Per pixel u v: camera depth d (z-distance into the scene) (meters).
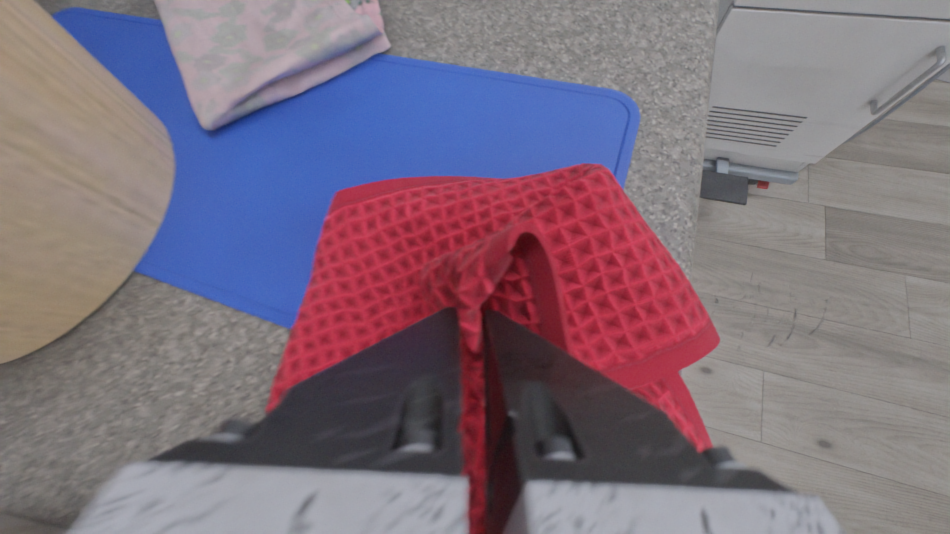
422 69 0.203
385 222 0.145
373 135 0.192
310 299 0.147
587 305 0.117
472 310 0.093
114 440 0.154
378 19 0.214
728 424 0.903
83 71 0.159
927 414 0.859
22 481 0.153
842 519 0.813
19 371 0.171
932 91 1.140
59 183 0.143
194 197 0.193
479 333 0.099
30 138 0.133
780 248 1.034
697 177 0.163
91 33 0.256
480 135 0.183
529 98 0.187
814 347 0.937
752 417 0.902
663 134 0.171
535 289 0.098
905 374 0.892
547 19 0.206
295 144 0.196
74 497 0.148
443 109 0.192
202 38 0.218
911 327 0.925
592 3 0.206
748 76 0.741
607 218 0.116
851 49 0.644
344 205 0.149
